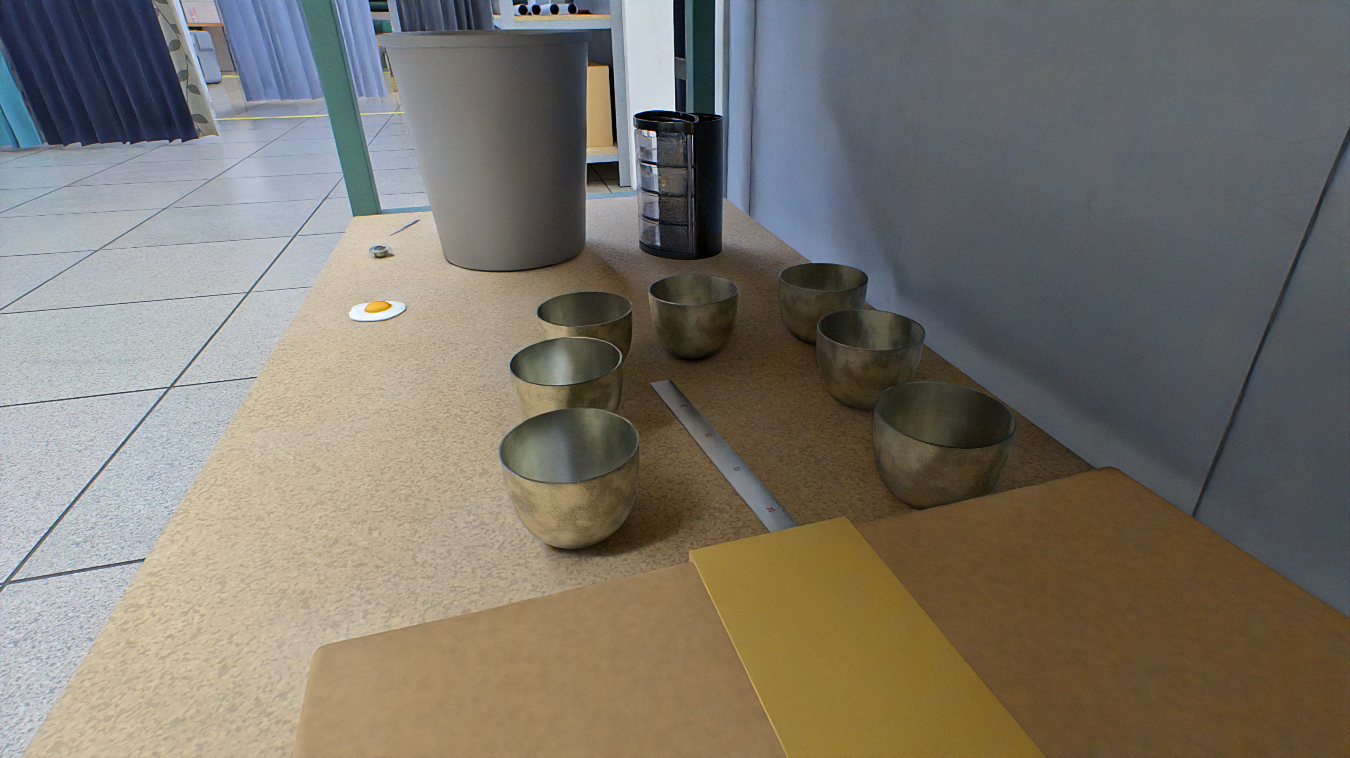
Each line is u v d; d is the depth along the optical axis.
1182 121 0.464
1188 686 0.155
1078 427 0.582
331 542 0.446
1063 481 0.220
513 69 0.786
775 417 0.571
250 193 2.340
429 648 0.167
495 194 0.851
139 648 0.376
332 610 0.395
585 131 0.910
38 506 0.856
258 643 0.376
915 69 0.737
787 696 0.153
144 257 1.731
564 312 0.650
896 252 0.816
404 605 0.397
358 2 4.526
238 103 4.729
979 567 0.187
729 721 0.148
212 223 2.007
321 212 2.103
